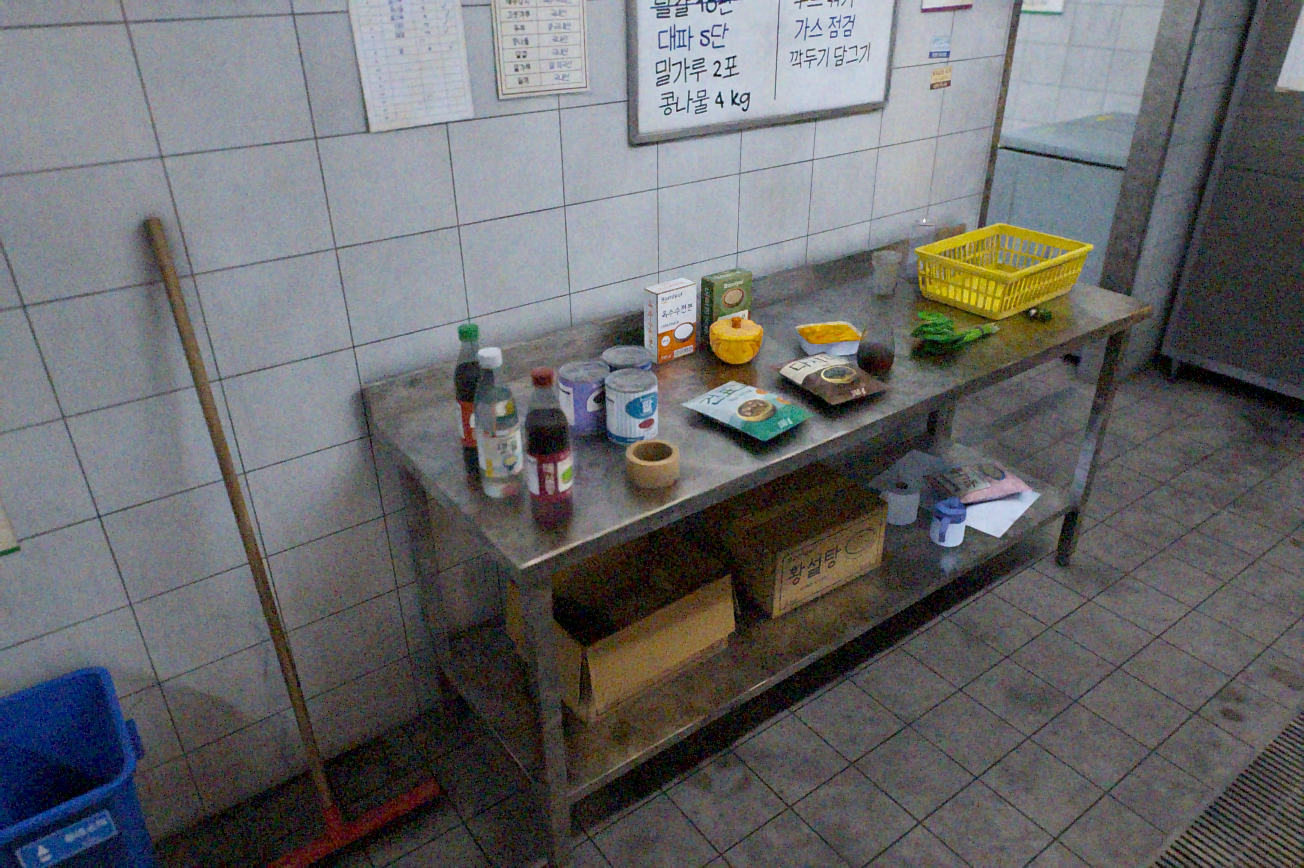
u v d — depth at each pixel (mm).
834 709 2286
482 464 1560
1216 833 1964
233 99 1512
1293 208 3357
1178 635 2518
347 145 1649
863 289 2514
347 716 2140
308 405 1792
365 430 1886
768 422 1755
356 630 2063
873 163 2499
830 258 2501
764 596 2237
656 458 1679
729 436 1778
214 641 1864
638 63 1932
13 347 1459
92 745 1740
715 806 2033
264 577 1710
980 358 2098
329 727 2121
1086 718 2254
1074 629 2543
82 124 1402
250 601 1878
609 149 1980
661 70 1972
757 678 2062
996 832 1970
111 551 1672
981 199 2859
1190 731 2215
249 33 1490
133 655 1773
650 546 2290
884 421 1856
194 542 1759
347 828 1921
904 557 2460
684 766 2132
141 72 1422
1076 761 2137
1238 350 3652
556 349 2049
